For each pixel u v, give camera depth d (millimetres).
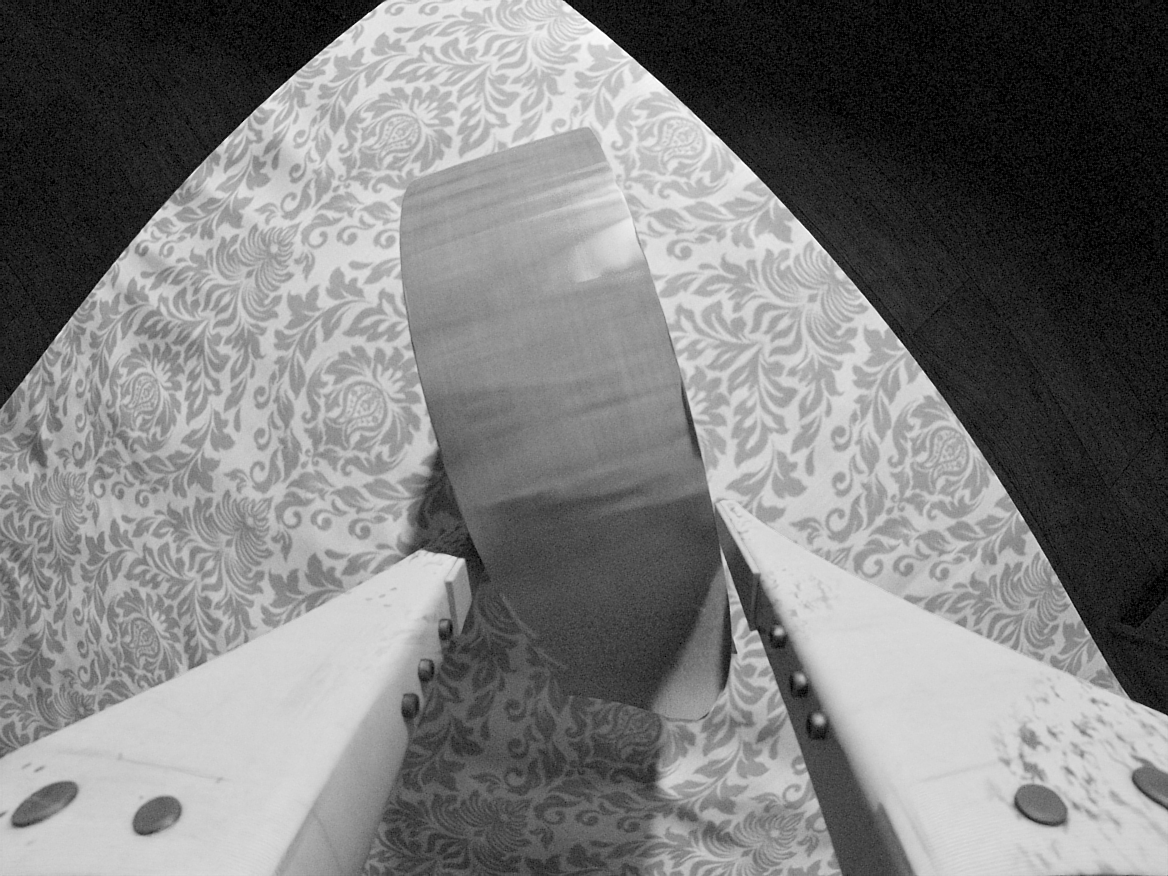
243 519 238
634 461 105
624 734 231
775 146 1028
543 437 103
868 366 225
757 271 227
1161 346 985
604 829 231
